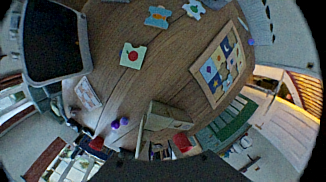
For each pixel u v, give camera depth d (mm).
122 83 192
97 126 295
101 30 114
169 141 92
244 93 755
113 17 101
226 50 129
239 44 106
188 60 165
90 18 85
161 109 201
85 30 96
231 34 101
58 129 613
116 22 111
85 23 85
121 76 183
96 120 270
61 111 715
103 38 127
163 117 156
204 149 762
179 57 163
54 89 447
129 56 154
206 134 933
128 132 302
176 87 201
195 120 273
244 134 407
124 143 367
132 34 133
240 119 194
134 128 283
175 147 72
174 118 167
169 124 169
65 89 186
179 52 157
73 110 218
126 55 152
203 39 133
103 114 248
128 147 398
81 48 105
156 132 297
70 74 87
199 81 180
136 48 146
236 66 152
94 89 195
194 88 202
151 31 131
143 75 184
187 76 186
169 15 105
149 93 208
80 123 303
